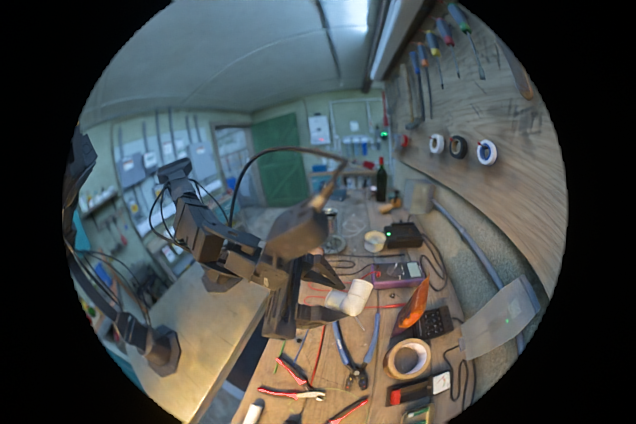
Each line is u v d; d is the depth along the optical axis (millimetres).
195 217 134
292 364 199
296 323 128
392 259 468
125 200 553
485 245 183
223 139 2972
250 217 3082
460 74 114
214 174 1721
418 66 242
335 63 1108
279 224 123
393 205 797
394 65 464
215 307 323
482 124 129
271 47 667
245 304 347
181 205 150
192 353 152
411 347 178
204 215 152
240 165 3215
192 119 1284
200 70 606
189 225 133
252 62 837
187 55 328
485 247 182
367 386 124
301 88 1852
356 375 152
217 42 372
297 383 151
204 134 1543
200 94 1028
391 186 2680
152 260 833
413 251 475
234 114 2084
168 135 983
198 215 142
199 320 264
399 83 494
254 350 551
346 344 240
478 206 197
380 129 2237
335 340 249
